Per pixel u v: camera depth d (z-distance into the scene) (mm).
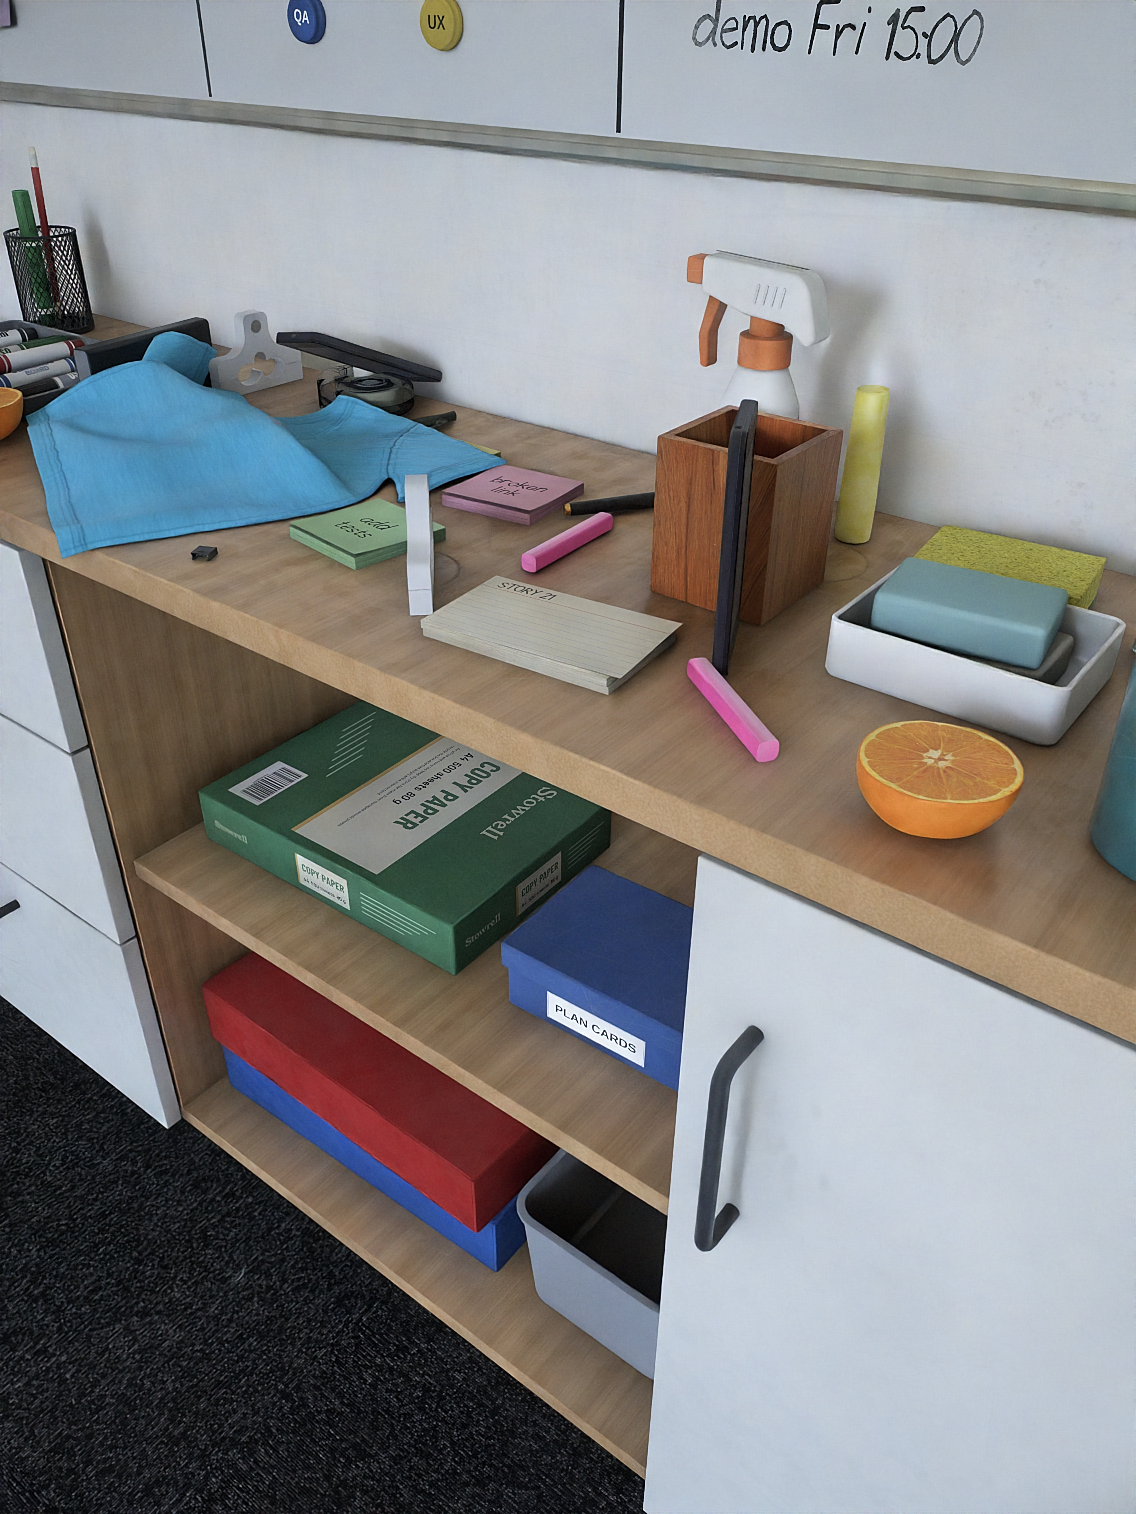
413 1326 1170
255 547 809
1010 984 492
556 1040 880
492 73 914
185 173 1194
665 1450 852
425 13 916
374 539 798
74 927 1131
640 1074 853
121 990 1126
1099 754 599
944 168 744
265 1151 1175
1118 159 686
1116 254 720
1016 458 809
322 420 1021
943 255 782
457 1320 1029
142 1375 1127
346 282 1123
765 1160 640
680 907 914
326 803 1041
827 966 551
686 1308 753
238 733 1104
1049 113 698
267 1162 1164
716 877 571
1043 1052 496
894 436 856
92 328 1301
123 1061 1209
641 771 583
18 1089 1416
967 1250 575
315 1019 1127
